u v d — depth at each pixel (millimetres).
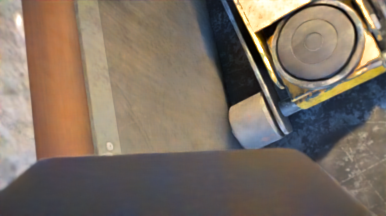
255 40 604
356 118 609
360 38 538
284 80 595
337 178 608
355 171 598
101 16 483
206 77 661
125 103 468
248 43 634
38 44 394
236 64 714
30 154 276
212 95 658
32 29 394
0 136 262
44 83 385
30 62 379
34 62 383
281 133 615
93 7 473
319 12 563
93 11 471
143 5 571
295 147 644
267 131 607
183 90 587
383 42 608
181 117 559
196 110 599
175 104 557
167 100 543
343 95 623
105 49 470
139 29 542
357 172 597
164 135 512
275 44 592
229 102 703
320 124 632
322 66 549
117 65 478
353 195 594
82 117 411
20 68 292
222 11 744
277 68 585
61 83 403
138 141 466
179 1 669
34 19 400
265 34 698
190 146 554
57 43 416
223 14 742
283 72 580
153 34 568
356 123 608
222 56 730
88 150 404
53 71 399
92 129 414
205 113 619
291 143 648
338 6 558
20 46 299
